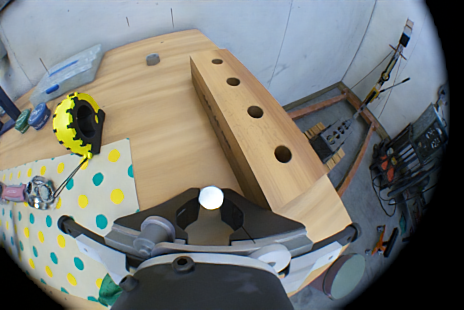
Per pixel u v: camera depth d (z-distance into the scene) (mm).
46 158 143
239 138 118
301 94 1212
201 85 193
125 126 194
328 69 1096
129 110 215
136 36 418
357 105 1150
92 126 162
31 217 65
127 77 277
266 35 597
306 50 772
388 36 581
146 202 126
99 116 187
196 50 342
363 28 820
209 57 208
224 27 509
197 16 444
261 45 634
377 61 858
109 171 146
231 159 146
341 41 842
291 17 552
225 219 97
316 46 777
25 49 217
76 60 288
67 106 120
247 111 147
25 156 134
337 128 770
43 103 196
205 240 101
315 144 815
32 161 132
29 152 142
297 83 1029
